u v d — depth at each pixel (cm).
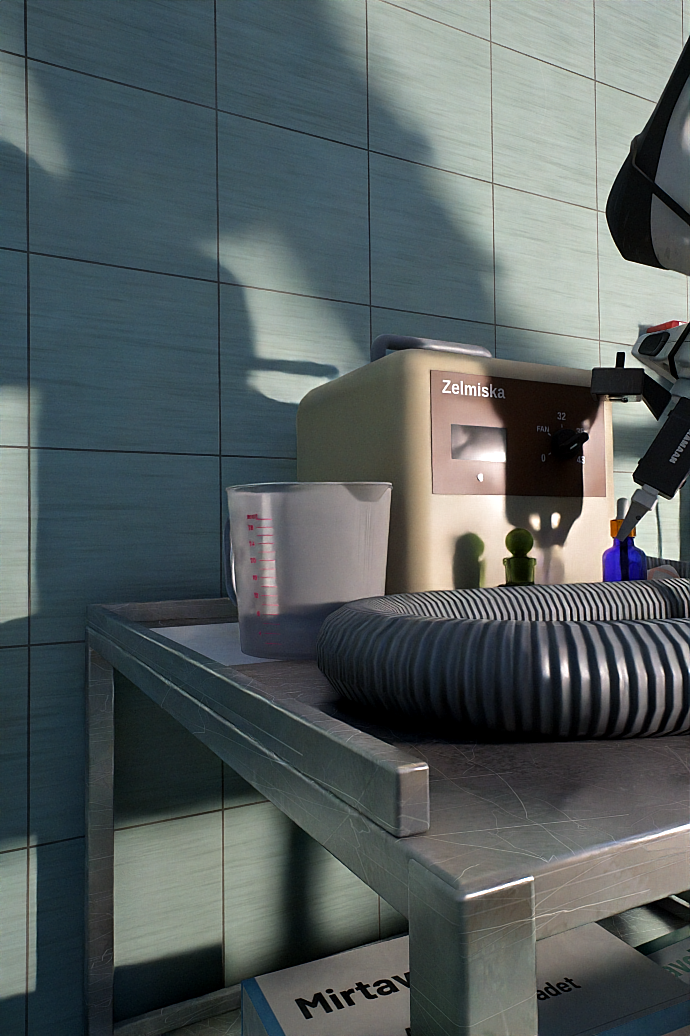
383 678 31.9
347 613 37.3
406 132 96.8
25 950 73.0
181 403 81.8
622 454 113.4
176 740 80.4
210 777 82.0
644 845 20.6
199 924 81.0
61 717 75.1
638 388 62.0
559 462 67.8
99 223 78.4
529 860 19.0
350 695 34.7
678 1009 52.6
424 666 30.5
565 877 19.2
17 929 72.7
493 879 18.2
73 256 77.0
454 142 100.3
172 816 80.0
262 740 29.5
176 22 83.0
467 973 17.6
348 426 68.4
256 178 86.8
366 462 65.2
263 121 87.5
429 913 18.6
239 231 85.6
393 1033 49.7
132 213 80.0
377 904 91.2
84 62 78.2
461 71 101.3
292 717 26.8
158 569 80.1
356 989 54.5
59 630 75.3
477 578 63.2
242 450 84.9
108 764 72.6
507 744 29.5
